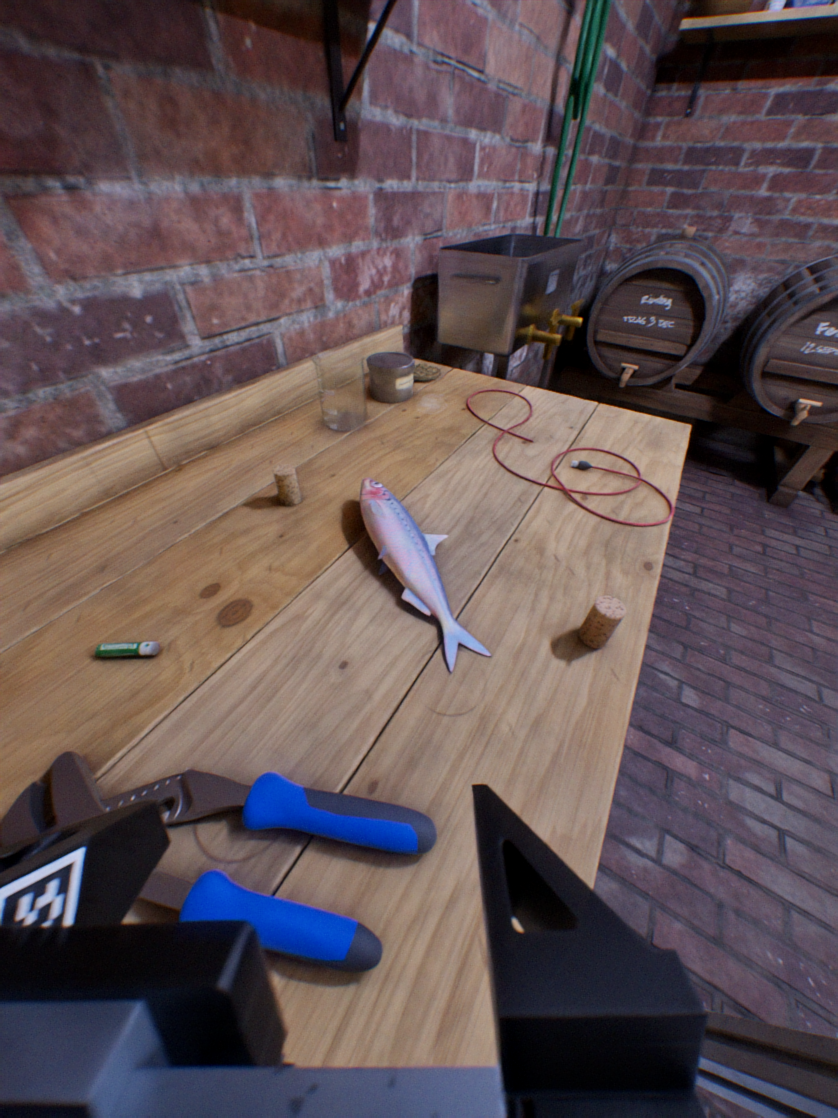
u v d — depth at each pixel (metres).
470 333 0.825
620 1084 0.064
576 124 1.212
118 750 0.262
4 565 0.377
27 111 0.313
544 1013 0.061
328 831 0.221
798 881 0.894
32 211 0.336
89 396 0.420
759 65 1.585
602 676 0.312
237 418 0.559
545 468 0.534
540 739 0.275
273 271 0.545
